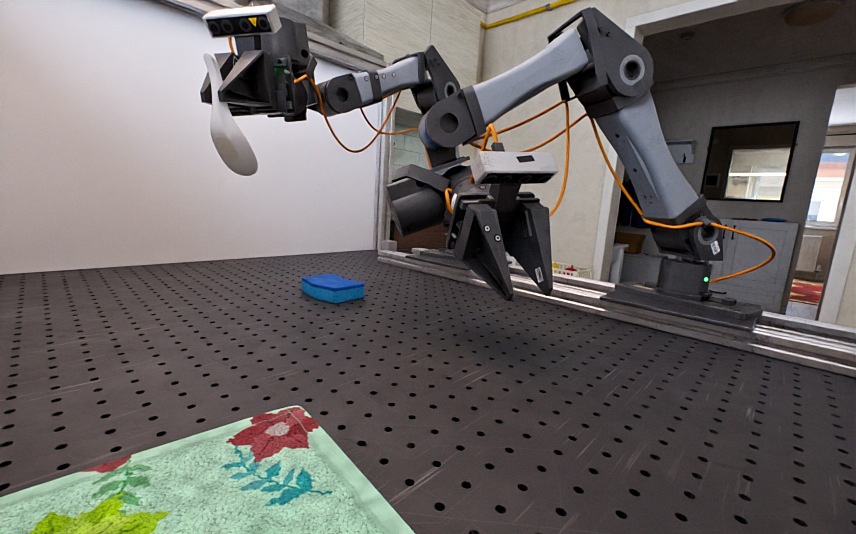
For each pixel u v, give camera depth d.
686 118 4.353
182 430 0.273
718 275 3.992
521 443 0.281
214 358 0.391
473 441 0.280
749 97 3.963
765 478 0.258
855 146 5.952
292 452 0.211
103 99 0.729
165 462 0.197
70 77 0.692
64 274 0.697
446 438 0.281
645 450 0.281
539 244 0.406
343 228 1.166
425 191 0.477
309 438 0.223
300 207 1.054
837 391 0.399
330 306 0.595
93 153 0.731
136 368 0.360
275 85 0.500
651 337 0.537
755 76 3.910
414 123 2.430
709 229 0.563
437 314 0.591
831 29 3.009
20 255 0.683
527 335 0.515
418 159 2.644
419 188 0.477
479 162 0.379
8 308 0.502
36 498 0.171
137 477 0.186
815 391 0.396
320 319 0.531
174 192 0.836
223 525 0.162
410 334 0.493
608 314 0.620
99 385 0.326
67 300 0.549
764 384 0.405
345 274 0.842
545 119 2.656
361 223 1.212
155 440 0.260
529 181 0.407
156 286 0.652
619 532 0.208
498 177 0.384
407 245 1.886
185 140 0.835
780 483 0.254
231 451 0.208
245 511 0.170
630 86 0.491
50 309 0.507
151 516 0.165
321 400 0.323
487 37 2.929
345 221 1.167
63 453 0.243
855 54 3.400
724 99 4.105
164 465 0.195
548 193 2.683
